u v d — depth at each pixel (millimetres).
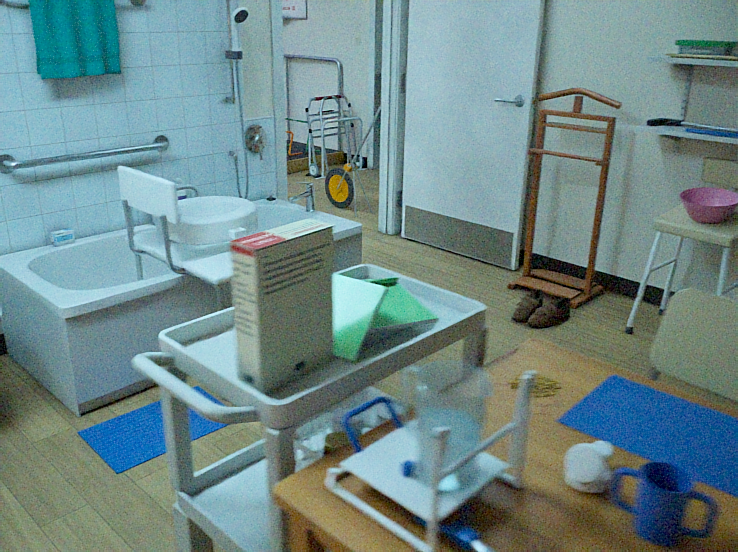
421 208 4554
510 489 1123
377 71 6465
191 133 3463
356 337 1406
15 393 2779
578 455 1109
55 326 2547
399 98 4480
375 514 1046
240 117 3509
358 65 6579
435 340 1445
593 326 3458
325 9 6697
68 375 2584
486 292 3854
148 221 3422
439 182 4392
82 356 2555
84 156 3034
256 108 3715
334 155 6889
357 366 1294
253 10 3541
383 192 4745
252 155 3768
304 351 1323
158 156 3367
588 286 3729
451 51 4077
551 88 3841
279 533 1254
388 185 4711
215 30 3407
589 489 1112
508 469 1171
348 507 1076
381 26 6349
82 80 3010
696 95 3323
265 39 3639
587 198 3857
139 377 2757
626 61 3515
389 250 4500
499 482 1139
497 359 1541
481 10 3867
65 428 2556
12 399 2737
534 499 1100
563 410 1348
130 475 2306
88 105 3057
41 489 2233
